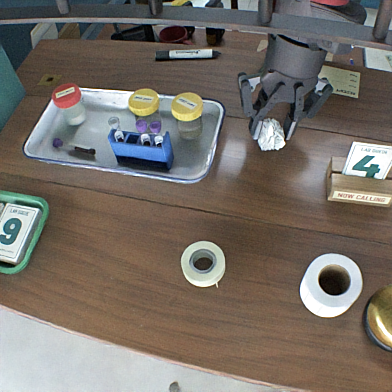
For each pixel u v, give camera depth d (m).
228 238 0.518
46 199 0.583
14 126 0.678
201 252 0.493
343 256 0.445
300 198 0.538
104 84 0.708
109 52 0.760
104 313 0.480
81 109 0.645
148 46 0.756
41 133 0.636
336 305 0.415
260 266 0.492
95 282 0.503
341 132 0.593
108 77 0.718
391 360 0.409
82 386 1.379
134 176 0.587
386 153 0.462
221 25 0.305
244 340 0.445
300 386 0.409
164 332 0.460
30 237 0.538
